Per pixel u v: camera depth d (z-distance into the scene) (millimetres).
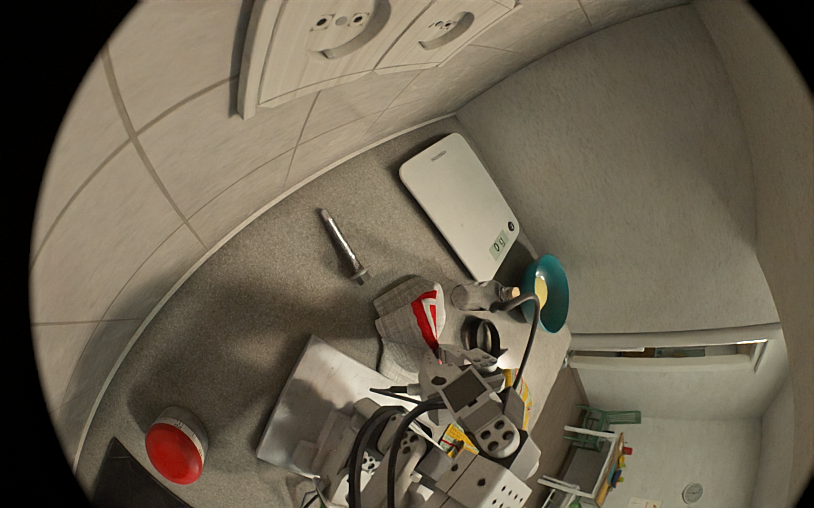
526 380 487
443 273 371
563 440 2540
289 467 194
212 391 168
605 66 222
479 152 455
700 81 138
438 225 350
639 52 174
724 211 223
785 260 103
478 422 139
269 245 225
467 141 436
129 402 93
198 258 166
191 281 167
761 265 181
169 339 144
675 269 348
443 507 102
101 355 59
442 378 199
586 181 372
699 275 315
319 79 86
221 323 186
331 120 159
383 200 318
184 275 159
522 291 440
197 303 170
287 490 194
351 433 199
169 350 142
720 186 209
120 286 65
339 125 178
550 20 135
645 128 249
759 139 97
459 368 212
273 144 127
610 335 571
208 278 180
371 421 161
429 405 170
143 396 109
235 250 200
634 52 179
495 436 126
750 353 1034
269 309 221
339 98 133
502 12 94
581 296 539
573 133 330
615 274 448
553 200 437
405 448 151
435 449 155
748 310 251
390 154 328
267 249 224
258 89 63
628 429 2421
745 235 207
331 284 268
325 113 141
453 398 162
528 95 327
